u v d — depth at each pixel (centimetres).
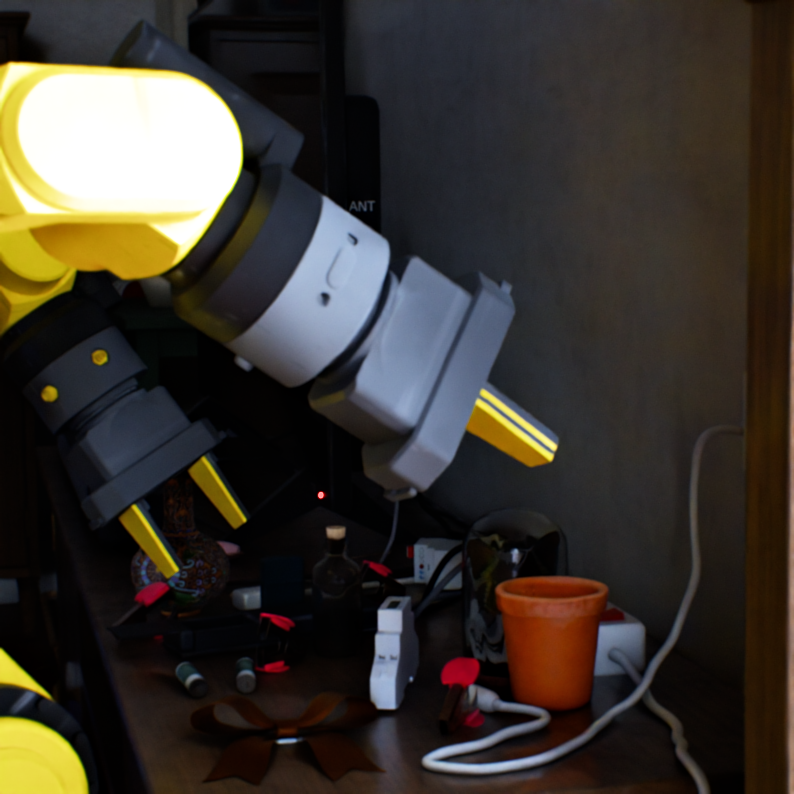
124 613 157.0
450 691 121.0
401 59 244.7
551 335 187.5
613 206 168.3
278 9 187.4
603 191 170.8
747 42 139.0
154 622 143.1
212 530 195.9
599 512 175.5
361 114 173.1
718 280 145.9
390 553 181.8
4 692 108.0
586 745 117.5
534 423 92.3
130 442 135.5
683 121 151.6
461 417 88.2
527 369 195.9
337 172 168.6
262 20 197.2
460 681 121.3
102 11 408.0
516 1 194.5
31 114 75.9
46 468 243.8
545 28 185.4
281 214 82.9
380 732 120.9
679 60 151.9
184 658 140.7
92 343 134.7
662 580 160.4
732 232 142.9
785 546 80.4
